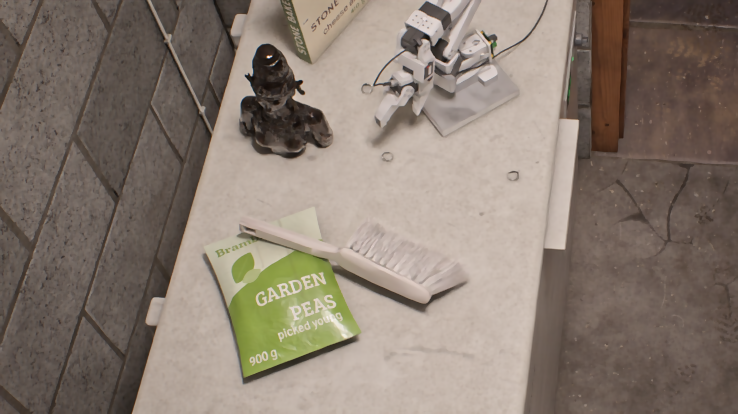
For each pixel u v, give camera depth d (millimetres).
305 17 2093
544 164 2060
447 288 1918
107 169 2210
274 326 1875
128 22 2252
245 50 2211
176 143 2525
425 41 1911
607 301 2869
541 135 2089
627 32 2724
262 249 1942
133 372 2399
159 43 2400
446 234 2000
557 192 2056
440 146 2087
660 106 3141
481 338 1903
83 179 2122
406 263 1909
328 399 1864
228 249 1960
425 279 1907
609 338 2821
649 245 2938
